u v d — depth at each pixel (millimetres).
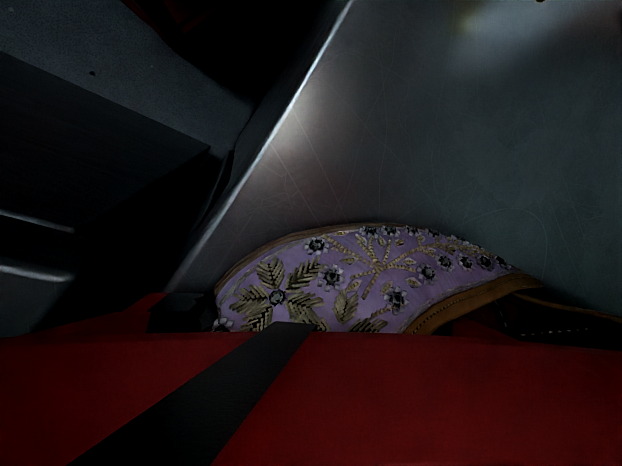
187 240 188
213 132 901
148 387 57
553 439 59
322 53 135
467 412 61
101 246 136
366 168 148
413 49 152
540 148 192
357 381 64
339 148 142
